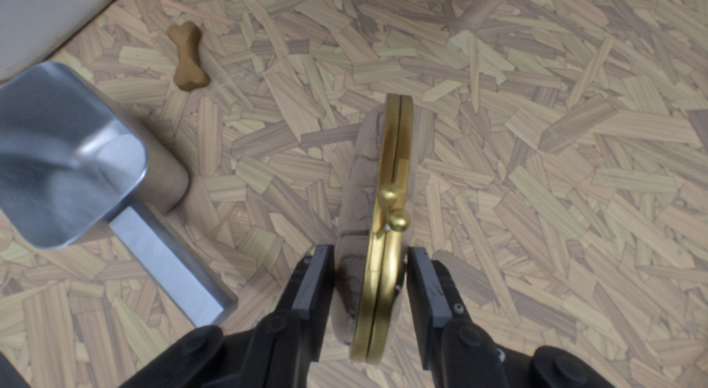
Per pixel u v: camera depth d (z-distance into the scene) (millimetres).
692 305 161
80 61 204
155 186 139
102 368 154
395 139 86
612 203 176
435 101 195
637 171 181
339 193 178
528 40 208
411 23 212
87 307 162
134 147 185
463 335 55
